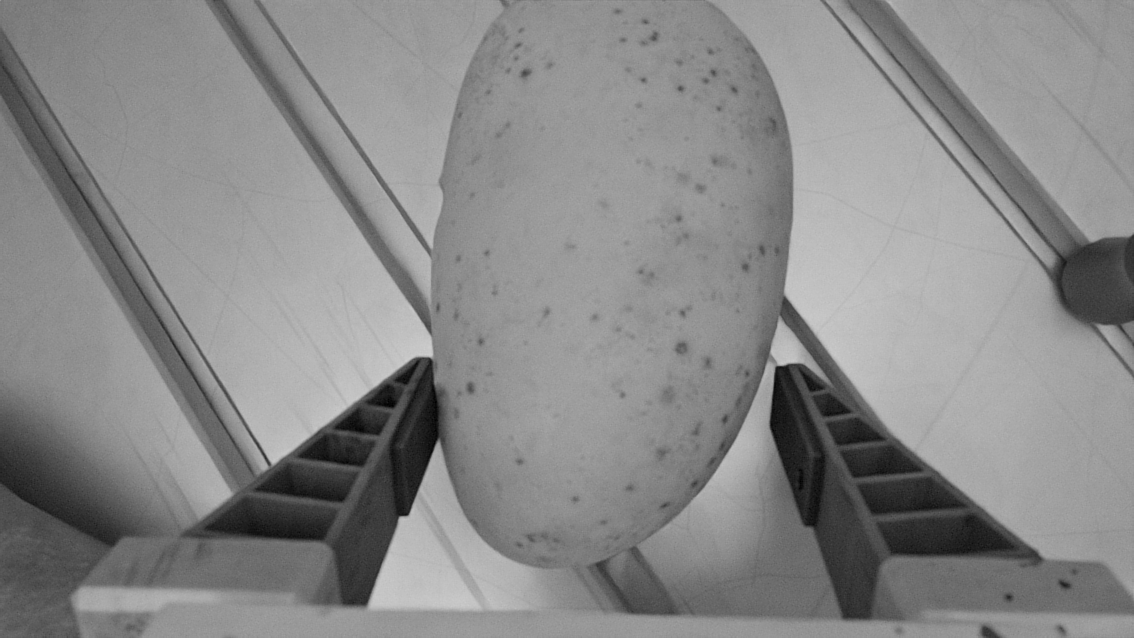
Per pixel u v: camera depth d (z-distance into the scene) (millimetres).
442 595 182
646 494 135
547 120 139
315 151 199
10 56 223
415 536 184
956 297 177
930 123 194
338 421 134
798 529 175
